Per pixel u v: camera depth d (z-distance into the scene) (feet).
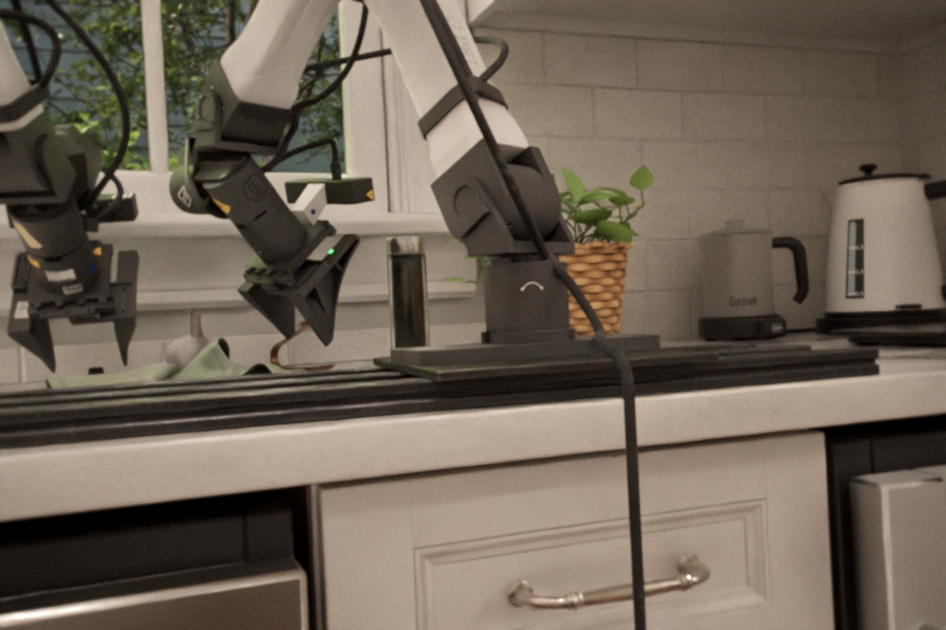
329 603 1.735
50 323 3.407
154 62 3.641
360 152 3.937
